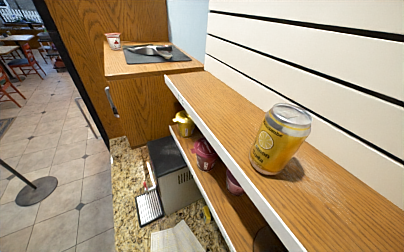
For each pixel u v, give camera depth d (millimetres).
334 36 259
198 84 549
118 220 864
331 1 251
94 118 1197
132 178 1073
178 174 672
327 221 213
